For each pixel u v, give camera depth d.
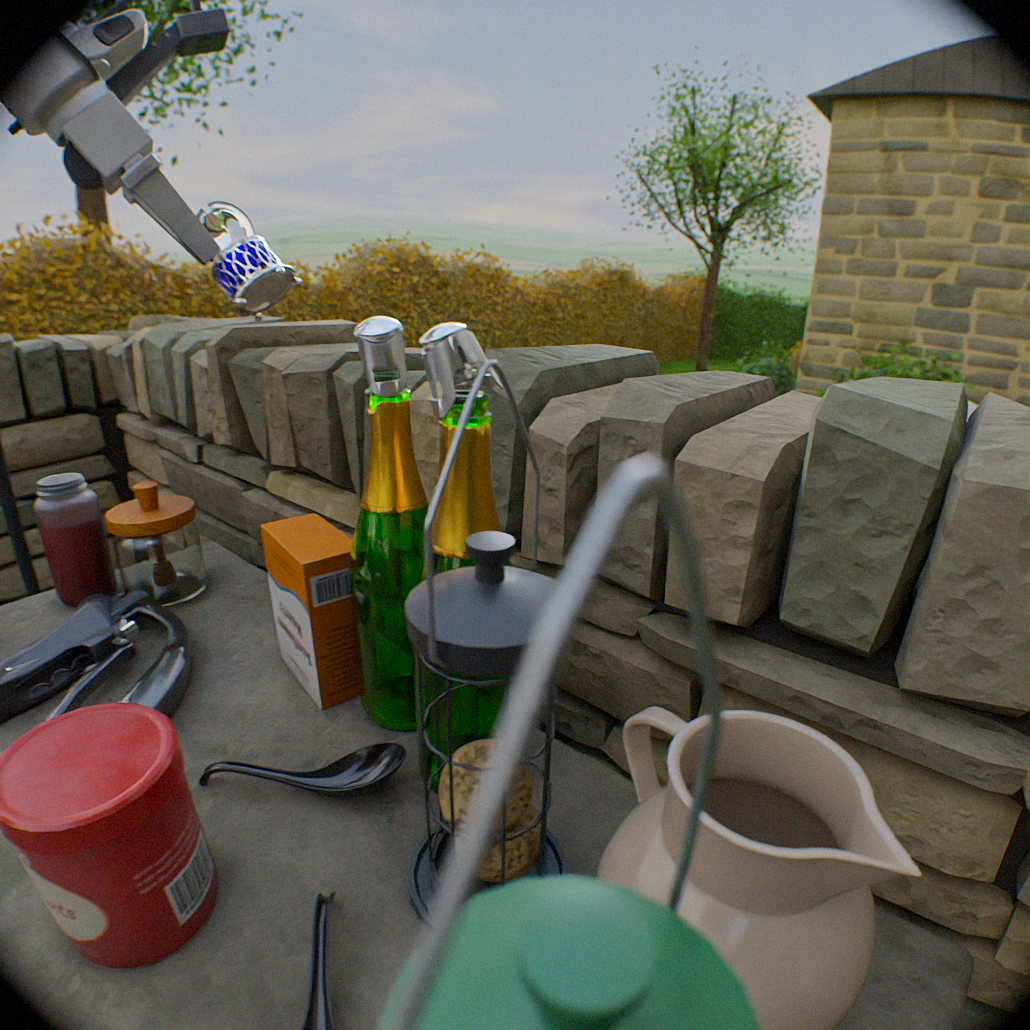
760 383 0.553
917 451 0.327
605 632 0.507
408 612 0.289
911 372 2.974
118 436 1.232
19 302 3.495
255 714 0.528
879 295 3.461
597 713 0.546
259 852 0.392
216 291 4.618
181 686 0.534
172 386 0.967
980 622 0.311
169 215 0.454
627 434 0.430
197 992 0.297
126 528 0.648
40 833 0.253
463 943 0.125
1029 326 3.000
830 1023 0.228
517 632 0.271
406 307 5.965
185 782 0.332
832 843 0.301
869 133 3.213
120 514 0.671
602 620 0.501
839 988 0.225
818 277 3.659
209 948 0.324
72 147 0.405
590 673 0.516
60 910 0.280
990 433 0.337
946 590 0.320
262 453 0.813
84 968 0.297
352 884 0.375
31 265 3.513
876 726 0.357
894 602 0.365
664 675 0.467
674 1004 0.109
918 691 0.350
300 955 0.326
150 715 0.336
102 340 1.146
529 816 0.360
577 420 0.477
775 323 10.750
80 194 5.874
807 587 0.387
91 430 1.170
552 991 0.090
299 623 0.526
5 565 1.109
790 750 0.288
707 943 0.130
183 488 1.002
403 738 0.508
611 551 0.476
